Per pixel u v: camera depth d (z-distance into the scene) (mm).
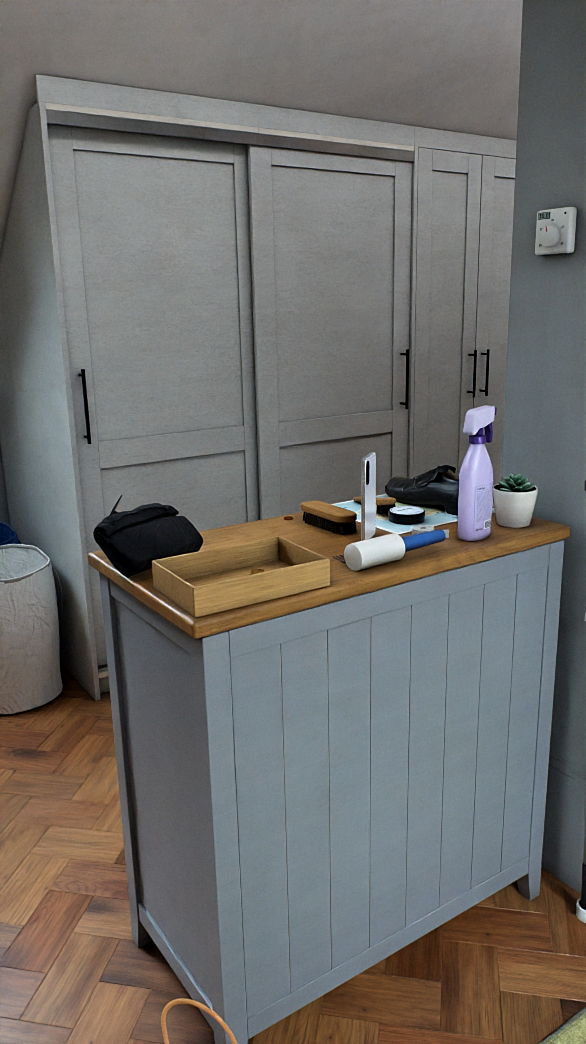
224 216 2739
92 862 1968
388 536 1387
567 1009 1527
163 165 2583
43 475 2865
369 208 3029
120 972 1637
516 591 1553
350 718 1369
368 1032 1489
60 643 3047
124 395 2670
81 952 1691
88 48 2259
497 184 3353
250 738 1255
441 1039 1471
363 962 1523
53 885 1891
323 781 1364
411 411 3334
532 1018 1510
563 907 1787
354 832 1435
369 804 1442
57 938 1730
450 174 3200
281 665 1260
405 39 2648
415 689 1447
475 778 1604
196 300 2745
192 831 1350
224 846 1268
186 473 2861
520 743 1664
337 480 3214
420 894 1580
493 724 1599
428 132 3089
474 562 1458
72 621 2864
